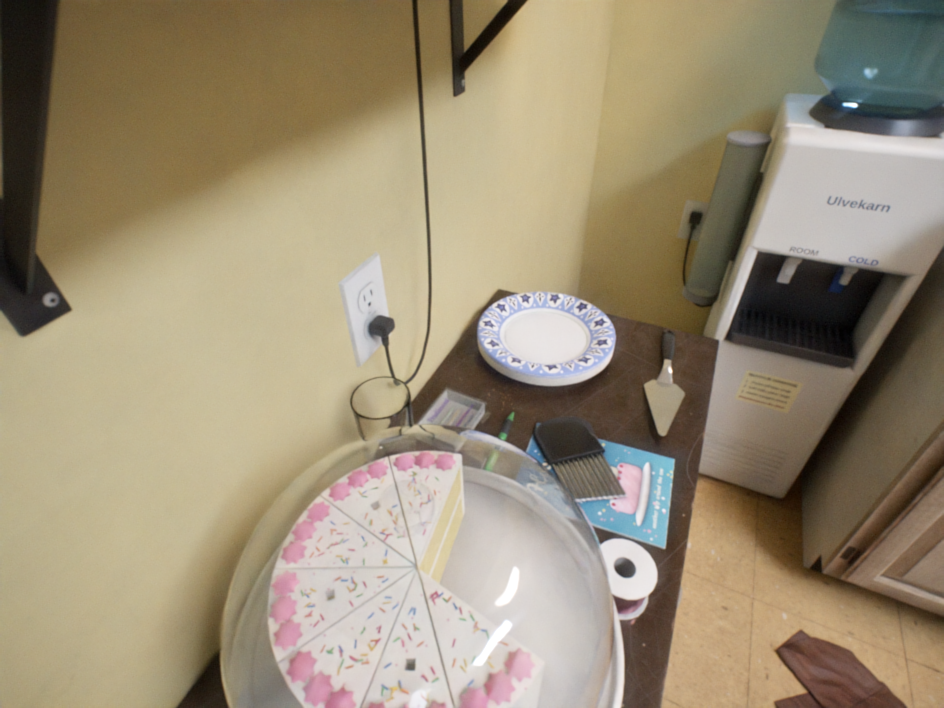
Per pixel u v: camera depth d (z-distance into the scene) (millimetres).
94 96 278
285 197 422
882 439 1058
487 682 292
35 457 298
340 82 446
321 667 304
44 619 328
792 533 1354
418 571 368
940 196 869
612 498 600
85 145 280
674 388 737
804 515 1376
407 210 602
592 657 378
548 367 732
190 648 458
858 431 1185
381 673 300
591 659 377
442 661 317
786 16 1094
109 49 278
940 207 878
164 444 377
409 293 658
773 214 1000
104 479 341
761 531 1362
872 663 1114
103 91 281
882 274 1076
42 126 173
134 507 367
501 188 855
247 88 363
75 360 304
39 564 316
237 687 371
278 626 323
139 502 370
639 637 486
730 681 1098
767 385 1221
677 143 1333
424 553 364
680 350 806
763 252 1156
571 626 396
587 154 1351
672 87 1264
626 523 576
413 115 562
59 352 295
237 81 354
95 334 311
